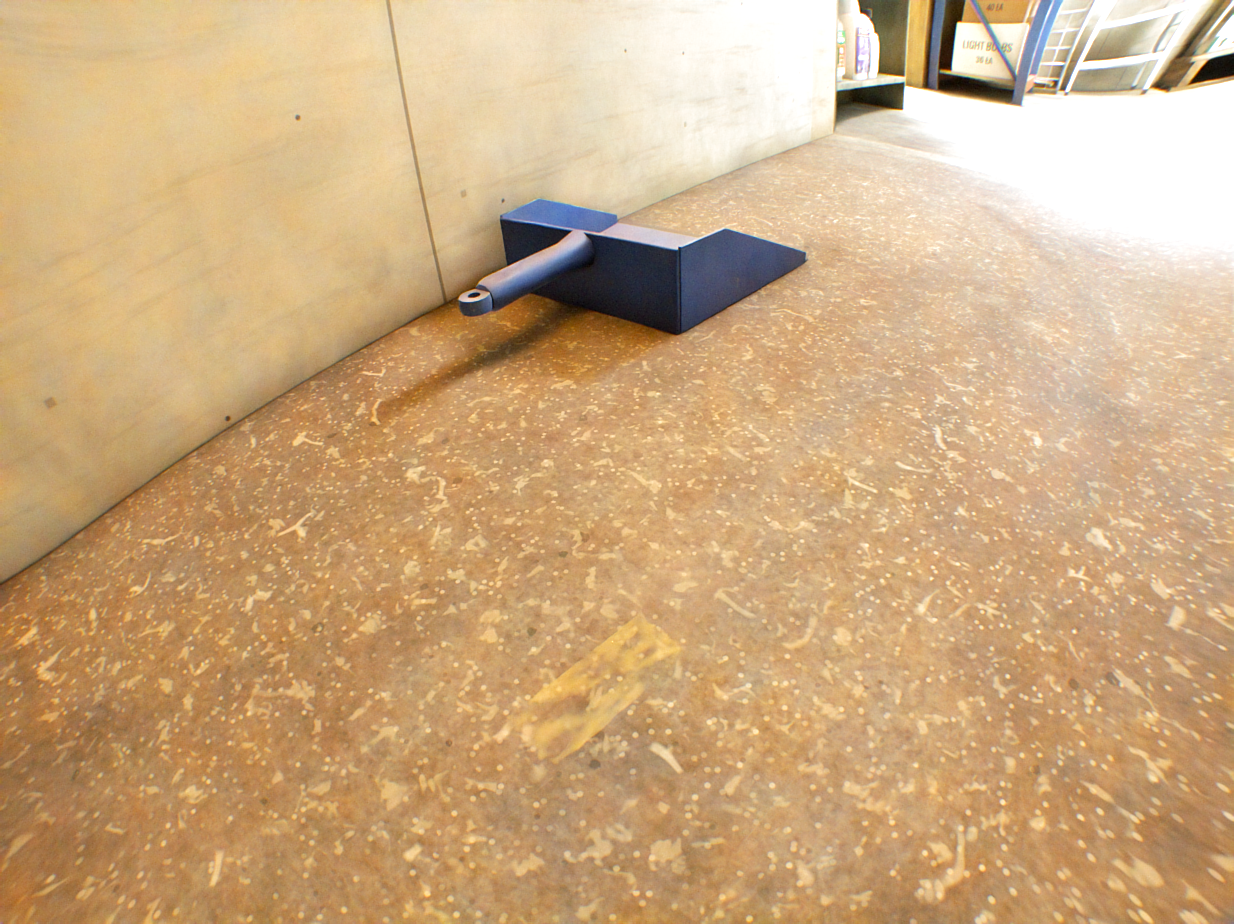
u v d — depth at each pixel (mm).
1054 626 242
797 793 207
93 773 217
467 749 235
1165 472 311
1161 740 190
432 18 434
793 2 881
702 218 729
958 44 2358
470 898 185
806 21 942
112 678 260
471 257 585
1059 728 202
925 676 238
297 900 180
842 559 297
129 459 379
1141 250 648
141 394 373
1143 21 3161
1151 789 178
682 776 219
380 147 457
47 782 214
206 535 348
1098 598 249
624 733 237
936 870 171
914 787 199
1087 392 390
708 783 216
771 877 182
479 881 190
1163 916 153
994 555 284
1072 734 199
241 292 413
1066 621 243
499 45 500
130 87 287
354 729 243
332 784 222
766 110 939
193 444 422
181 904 176
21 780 216
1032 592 261
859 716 229
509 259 572
